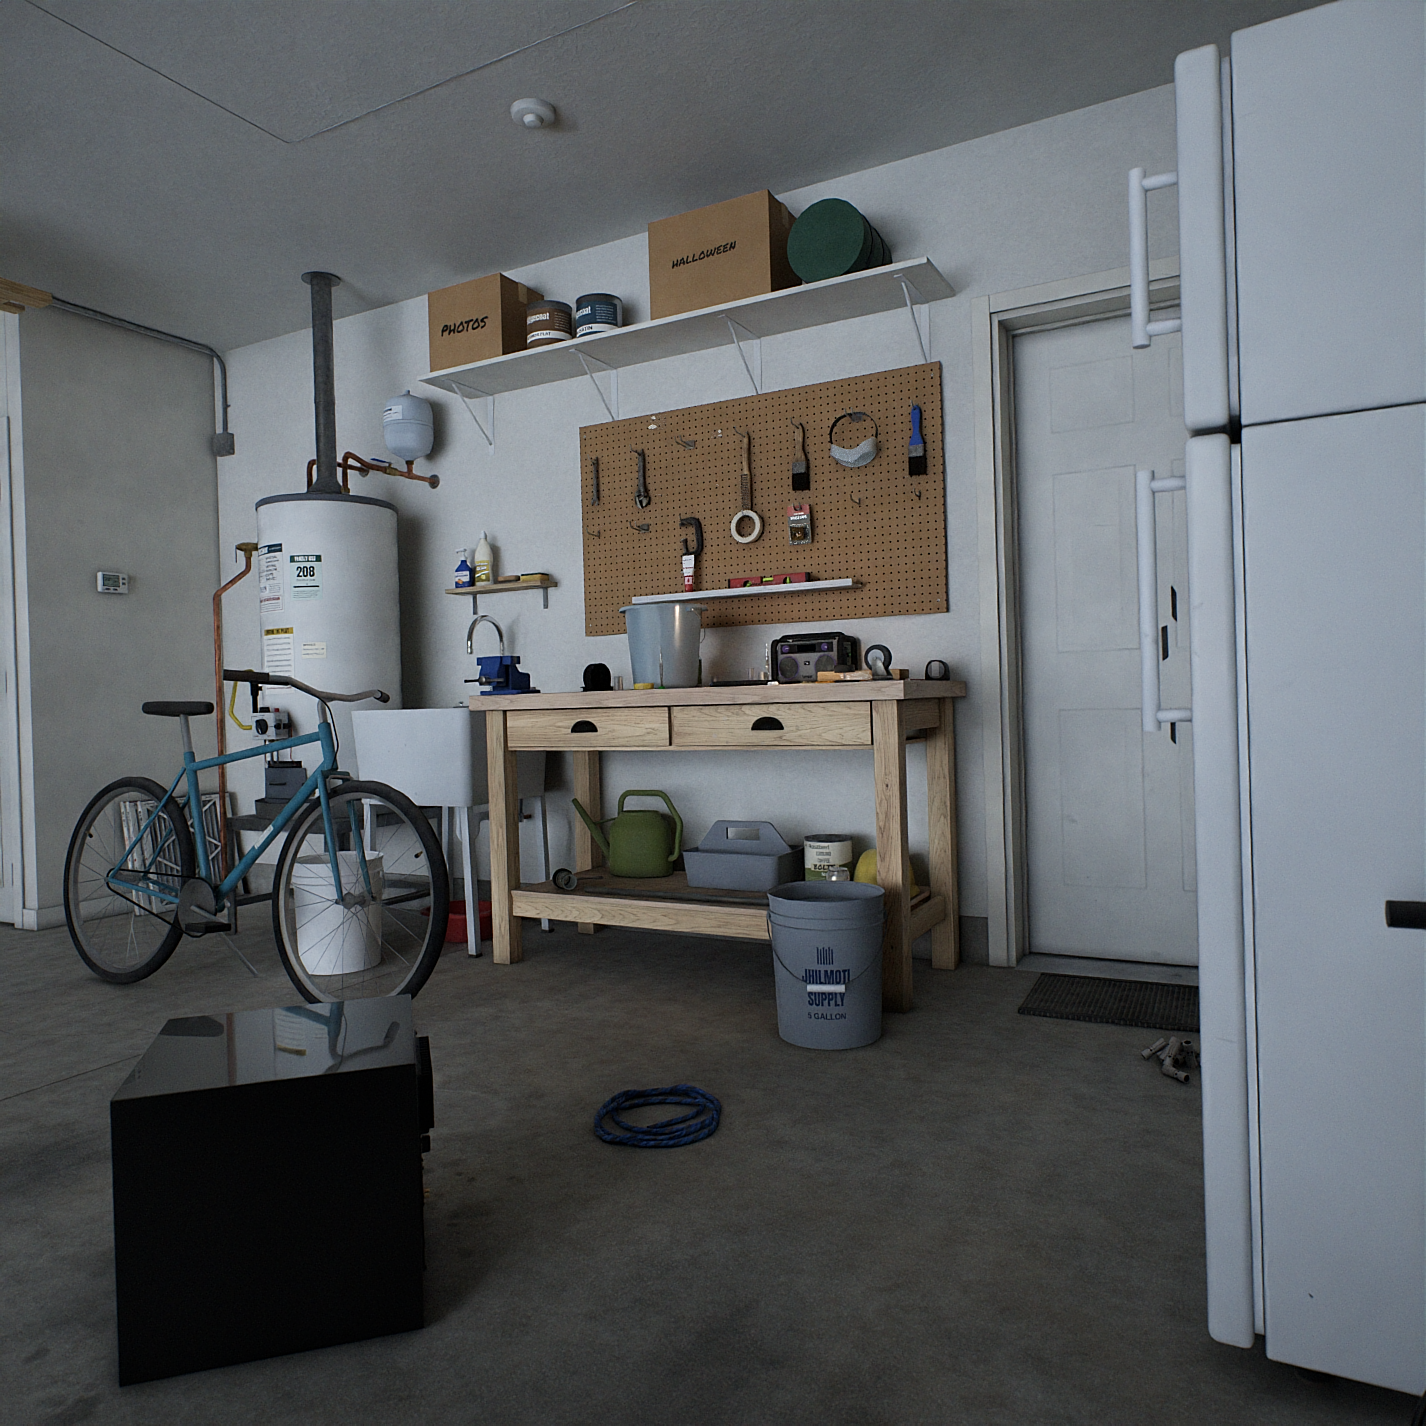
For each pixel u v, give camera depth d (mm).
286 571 3948
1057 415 3324
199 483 4968
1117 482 3240
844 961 2541
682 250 3473
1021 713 3367
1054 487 3330
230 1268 1381
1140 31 2768
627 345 3685
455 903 4057
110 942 4004
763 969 3325
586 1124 2143
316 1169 1412
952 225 3320
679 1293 1523
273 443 4861
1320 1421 1221
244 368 4948
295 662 3943
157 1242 1356
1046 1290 1503
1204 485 1295
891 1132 2061
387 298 4420
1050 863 3360
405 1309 1445
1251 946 1290
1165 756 3191
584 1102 2261
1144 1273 1539
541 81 2912
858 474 3459
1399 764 1203
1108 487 3253
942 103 3079
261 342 4888
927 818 3394
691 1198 1812
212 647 5008
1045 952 3373
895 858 2830
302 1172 1407
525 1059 2547
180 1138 1365
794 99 3036
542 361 3831
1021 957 3338
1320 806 1241
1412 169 1187
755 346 3656
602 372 3971
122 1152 1345
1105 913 3283
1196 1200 1753
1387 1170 1216
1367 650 1216
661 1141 2023
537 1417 1267
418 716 3647
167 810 3326
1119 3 2652
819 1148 1997
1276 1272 1273
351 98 2967
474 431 4279
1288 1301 1267
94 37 2668
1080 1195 1782
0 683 4380
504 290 3867
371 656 4040
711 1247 1648
